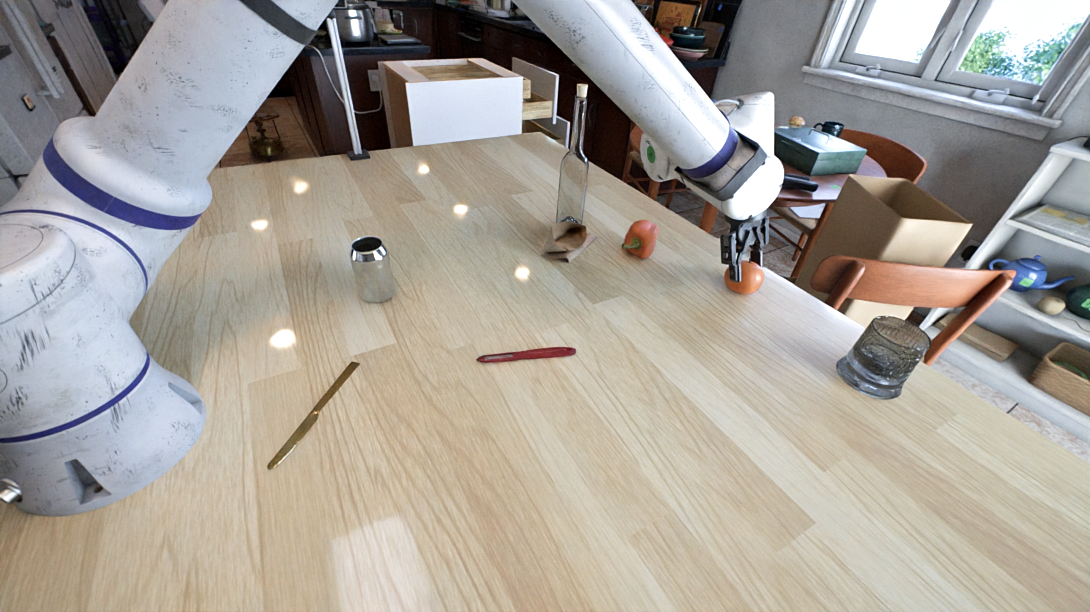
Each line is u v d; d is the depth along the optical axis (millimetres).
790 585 492
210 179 1231
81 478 513
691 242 1101
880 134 2288
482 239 1055
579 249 1018
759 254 919
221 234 1007
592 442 625
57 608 438
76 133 507
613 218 1182
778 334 837
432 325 802
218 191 1176
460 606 459
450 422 638
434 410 653
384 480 563
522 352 744
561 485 571
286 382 679
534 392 691
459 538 512
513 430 633
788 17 2509
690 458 613
